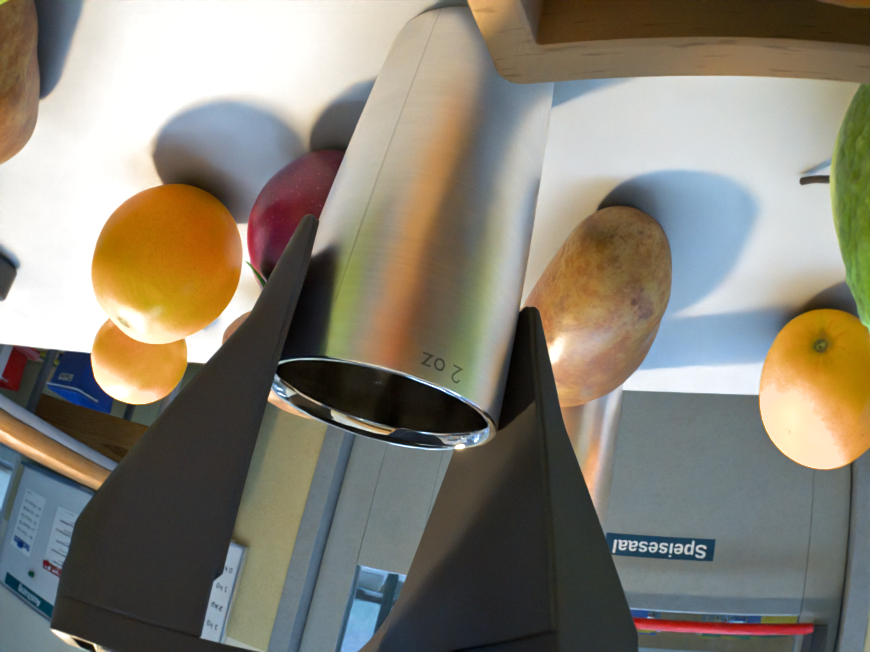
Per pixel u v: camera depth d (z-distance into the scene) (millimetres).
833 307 220
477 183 124
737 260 214
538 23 92
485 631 111
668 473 1553
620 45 84
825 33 70
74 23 171
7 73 142
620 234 189
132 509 74
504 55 92
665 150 177
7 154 186
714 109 156
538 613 100
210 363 91
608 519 1558
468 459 138
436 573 135
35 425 972
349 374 148
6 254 377
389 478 1859
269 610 1720
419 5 151
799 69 76
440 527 140
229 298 250
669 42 81
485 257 119
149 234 216
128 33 175
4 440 1178
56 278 393
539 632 98
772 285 221
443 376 107
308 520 1821
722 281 229
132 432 1416
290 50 175
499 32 88
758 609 1274
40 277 400
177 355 377
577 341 201
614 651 98
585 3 92
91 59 188
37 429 978
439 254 115
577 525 109
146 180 257
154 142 230
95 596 65
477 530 126
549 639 96
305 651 1665
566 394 224
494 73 137
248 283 329
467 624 117
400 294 110
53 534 2193
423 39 144
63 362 2285
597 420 275
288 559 1786
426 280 112
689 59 82
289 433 2012
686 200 194
